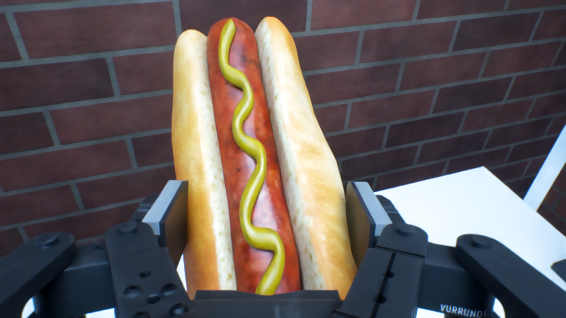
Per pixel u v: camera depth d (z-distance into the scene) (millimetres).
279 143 156
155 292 77
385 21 741
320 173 151
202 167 149
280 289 133
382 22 740
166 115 703
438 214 619
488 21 824
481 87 936
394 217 132
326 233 139
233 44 166
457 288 106
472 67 887
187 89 163
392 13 736
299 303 84
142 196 790
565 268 533
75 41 583
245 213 138
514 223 610
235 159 151
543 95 1034
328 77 772
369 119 875
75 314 105
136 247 102
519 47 900
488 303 106
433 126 960
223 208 147
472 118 992
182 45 170
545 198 1369
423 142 983
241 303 84
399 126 920
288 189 151
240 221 138
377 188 1029
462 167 1102
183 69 167
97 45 596
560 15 884
